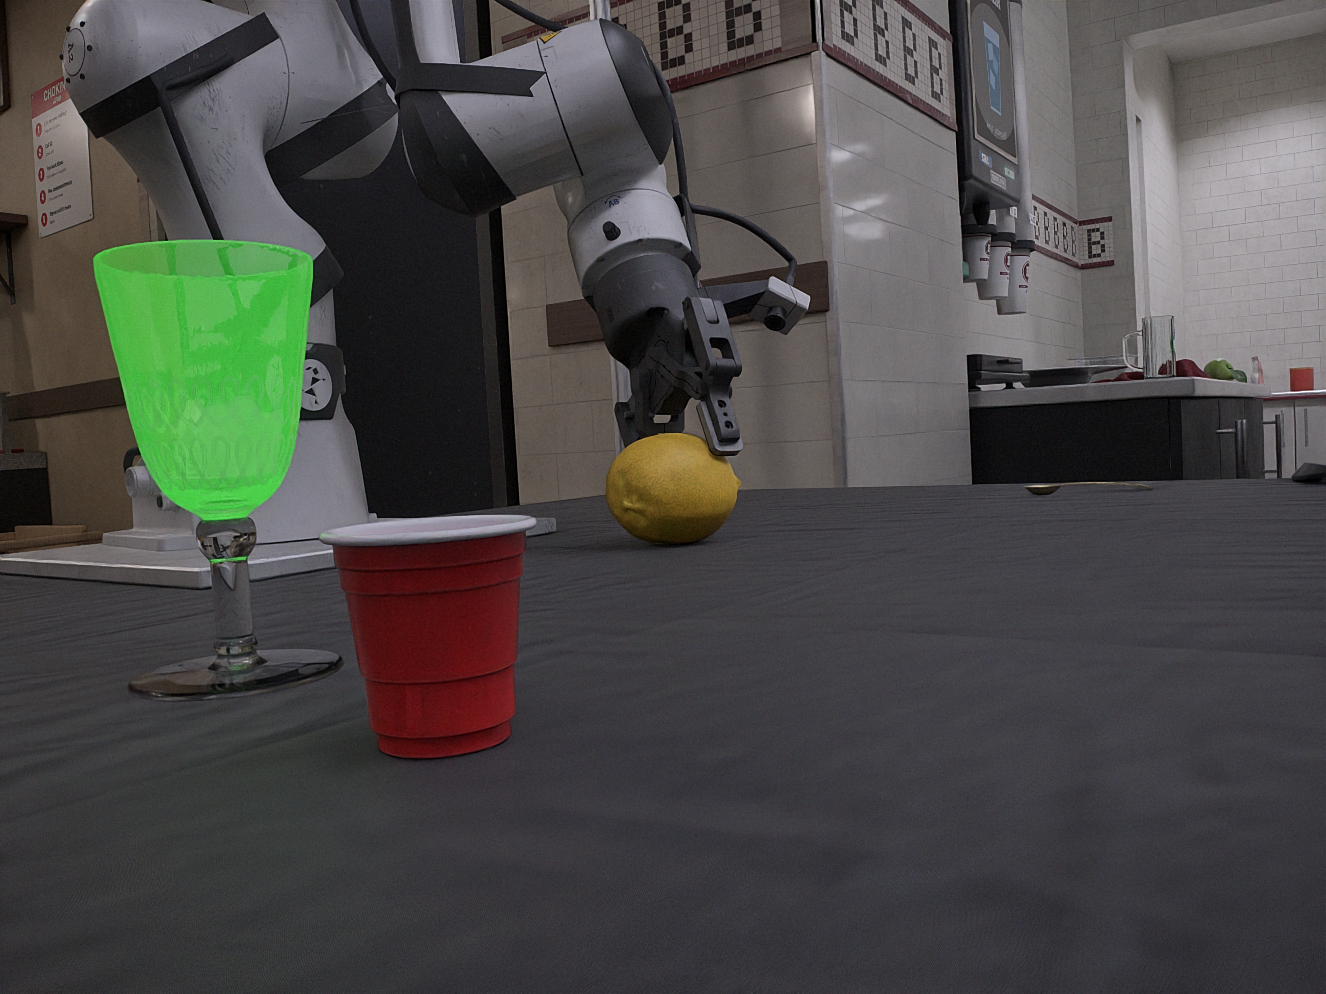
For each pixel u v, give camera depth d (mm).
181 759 246
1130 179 3322
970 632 343
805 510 906
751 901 155
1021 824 178
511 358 1658
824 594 441
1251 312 5048
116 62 653
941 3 1684
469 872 171
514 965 139
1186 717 233
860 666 304
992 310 2654
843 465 1342
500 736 245
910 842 173
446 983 135
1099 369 2082
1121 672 278
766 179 1373
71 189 2426
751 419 1416
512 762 231
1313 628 315
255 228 721
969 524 701
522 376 1647
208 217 684
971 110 1771
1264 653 287
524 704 283
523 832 188
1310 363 4918
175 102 677
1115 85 3317
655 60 1453
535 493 1651
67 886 172
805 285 1345
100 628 457
